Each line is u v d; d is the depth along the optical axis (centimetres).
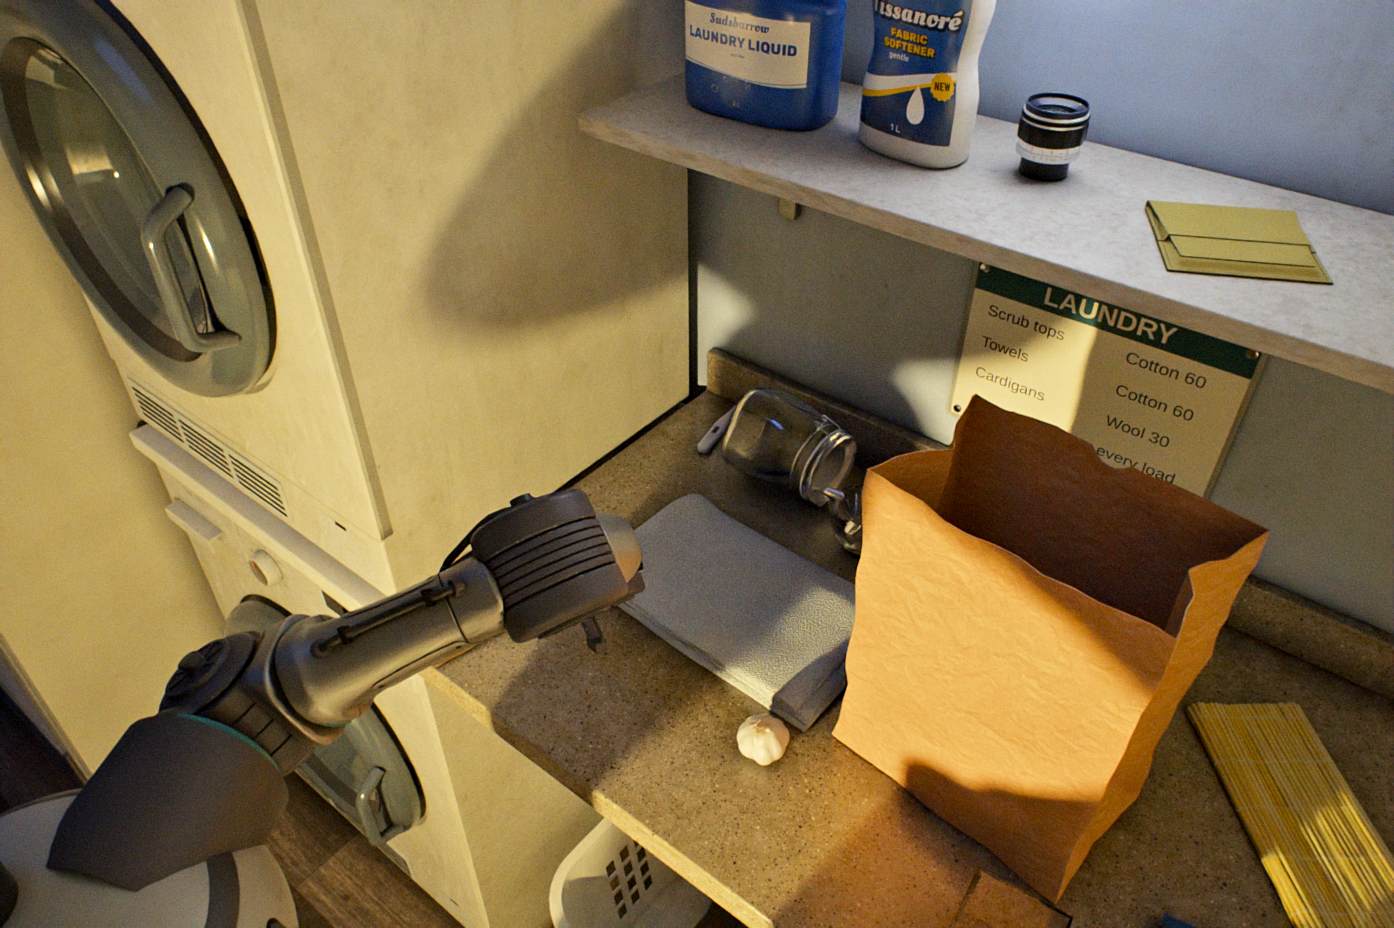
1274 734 102.3
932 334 123.0
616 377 136.2
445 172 100.0
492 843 152.1
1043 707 78.2
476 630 65.1
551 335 122.3
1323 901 88.9
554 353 124.1
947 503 95.5
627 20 111.4
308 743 67.4
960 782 91.7
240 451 128.0
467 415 116.3
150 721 63.3
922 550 80.8
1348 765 100.7
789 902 89.8
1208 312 74.3
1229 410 103.7
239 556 151.1
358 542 117.6
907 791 98.5
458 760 136.1
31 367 136.5
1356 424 97.0
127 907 54.7
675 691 108.0
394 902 183.7
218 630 179.0
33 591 149.3
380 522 112.1
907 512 79.8
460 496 120.9
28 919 53.1
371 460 107.4
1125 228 84.6
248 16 79.0
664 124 103.1
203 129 92.6
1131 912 89.0
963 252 84.6
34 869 55.5
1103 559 87.7
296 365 103.4
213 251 93.3
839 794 98.3
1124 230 84.3
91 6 89.6
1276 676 109.4
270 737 67.2
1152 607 86.3
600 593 63.9
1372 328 72.1
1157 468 112.2
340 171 90.7
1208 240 81.1
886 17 89.6
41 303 134.3
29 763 206.7
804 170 94.0
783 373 142.3
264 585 141.9
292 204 88.3
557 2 102.6
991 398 121.6
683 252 136.9
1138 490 81.9
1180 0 88.7
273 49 81.5
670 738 103.4
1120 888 90.7
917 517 79.2
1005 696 81.3
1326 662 109.2
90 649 160.5
